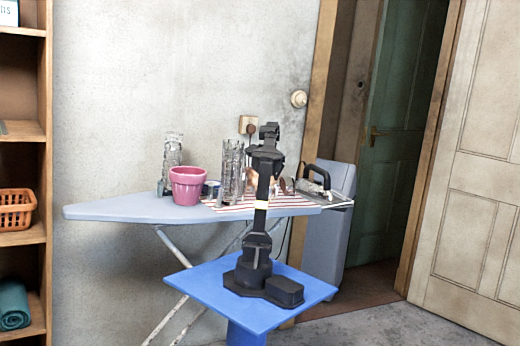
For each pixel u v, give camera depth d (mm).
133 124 1952
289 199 2027
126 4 1817
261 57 2148
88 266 2021
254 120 2182
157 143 2022
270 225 2423
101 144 1912
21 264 1860
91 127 1876
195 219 1702
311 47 2260
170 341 2319
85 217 1625
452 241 2848
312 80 2290
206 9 1970
